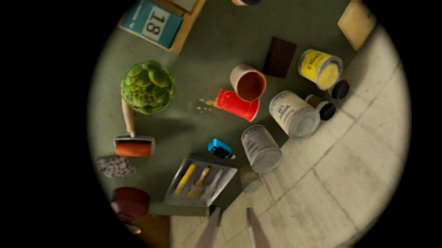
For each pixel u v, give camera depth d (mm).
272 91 473
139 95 219
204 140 497
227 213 816
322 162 491
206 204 684
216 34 335
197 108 424
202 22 311
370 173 362
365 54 476
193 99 406
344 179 414
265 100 484
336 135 483
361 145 408
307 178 515
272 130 573
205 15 305
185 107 411
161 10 237
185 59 344
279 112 443
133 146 382
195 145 496
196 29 315
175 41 298
